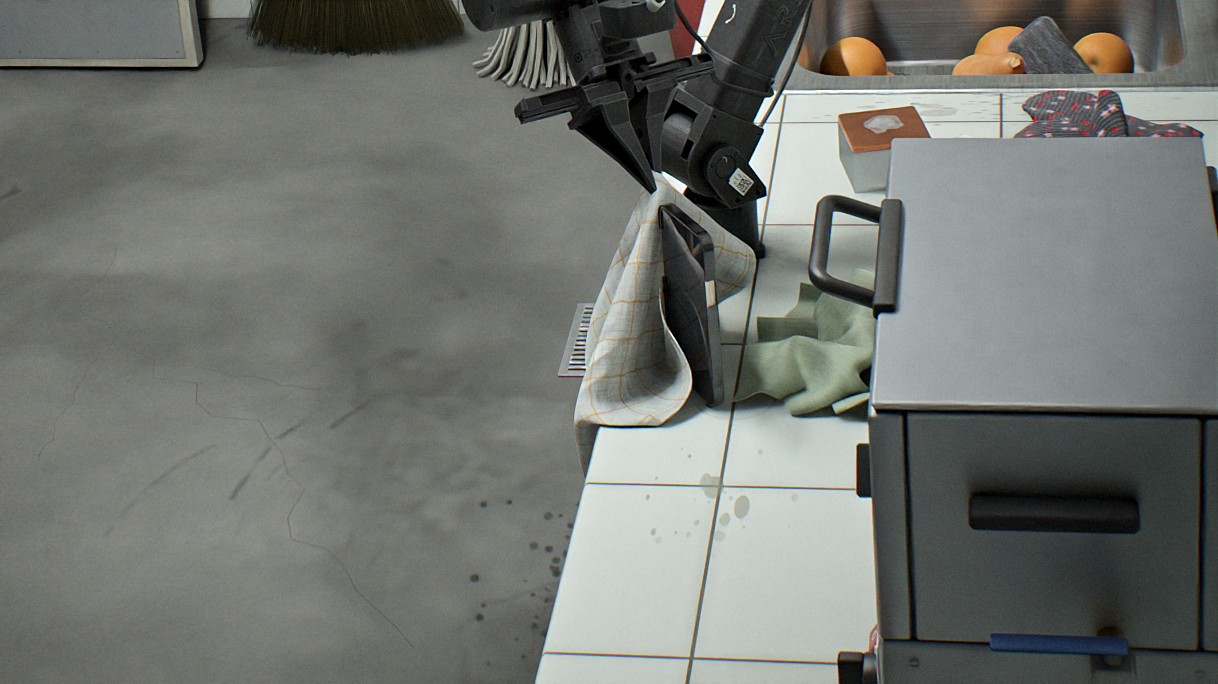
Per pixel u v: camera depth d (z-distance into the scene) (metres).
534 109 2.007
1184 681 1.469
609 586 1.808
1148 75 2.458
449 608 3.212
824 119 2.444
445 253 4.052
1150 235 1.577
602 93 2.007
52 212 4.316
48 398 3.767
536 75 4.581
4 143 4.583
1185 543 1.434
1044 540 1.450
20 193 4.394
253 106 4.624
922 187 1.661
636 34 1.954
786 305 2.136
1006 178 1.662
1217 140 2.329
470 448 3.537
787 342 2.027
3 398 3.780
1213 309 1.492
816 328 2.061
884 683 1.508
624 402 2.016
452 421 3.604
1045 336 1.482
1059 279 1.539
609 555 1.842
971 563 1.464
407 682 3.087
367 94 4.623
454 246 4.070
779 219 2.273
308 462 3.544
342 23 4.763
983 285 1.541
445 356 3.766
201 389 3.748
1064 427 1.419
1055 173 1.661
